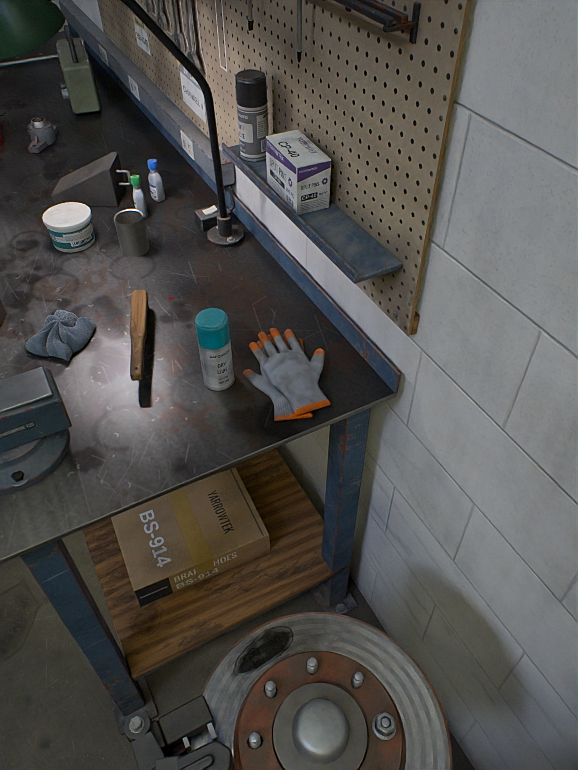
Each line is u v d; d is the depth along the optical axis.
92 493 0.998
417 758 0.786
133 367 1.137
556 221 0.711
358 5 0.787
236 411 1.120
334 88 0.988
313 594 1.813
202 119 1.572
